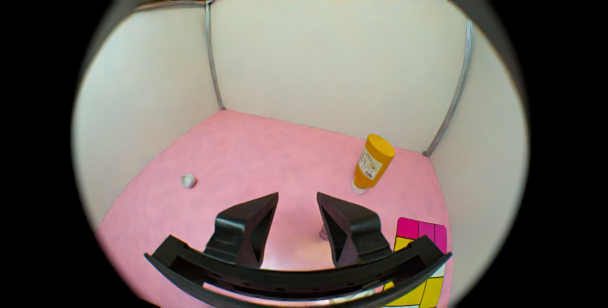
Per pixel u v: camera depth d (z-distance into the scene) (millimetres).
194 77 534
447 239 145
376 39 324
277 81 548
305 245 230
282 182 373
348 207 77
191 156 429
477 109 164
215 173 379
